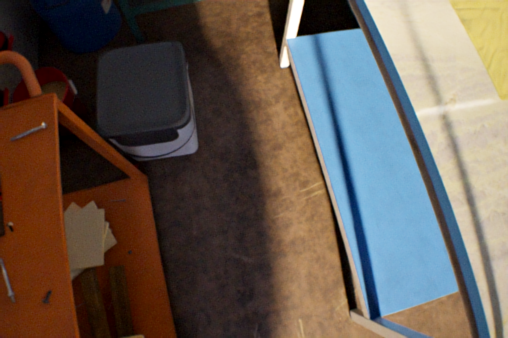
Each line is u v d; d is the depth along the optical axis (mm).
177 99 1103
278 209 1321
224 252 1260
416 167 1150
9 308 461
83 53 1550
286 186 1354
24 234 501
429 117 544
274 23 1633
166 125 1061
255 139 1420
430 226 1080
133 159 1375
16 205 516
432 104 553
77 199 1151
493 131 540
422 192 1120
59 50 1556
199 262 1246
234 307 1196
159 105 1094
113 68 1139
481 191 503
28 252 492
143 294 1053
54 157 546
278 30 1618
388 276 1024
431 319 1190
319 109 1215
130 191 1167
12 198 520
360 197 1108
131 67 1142
